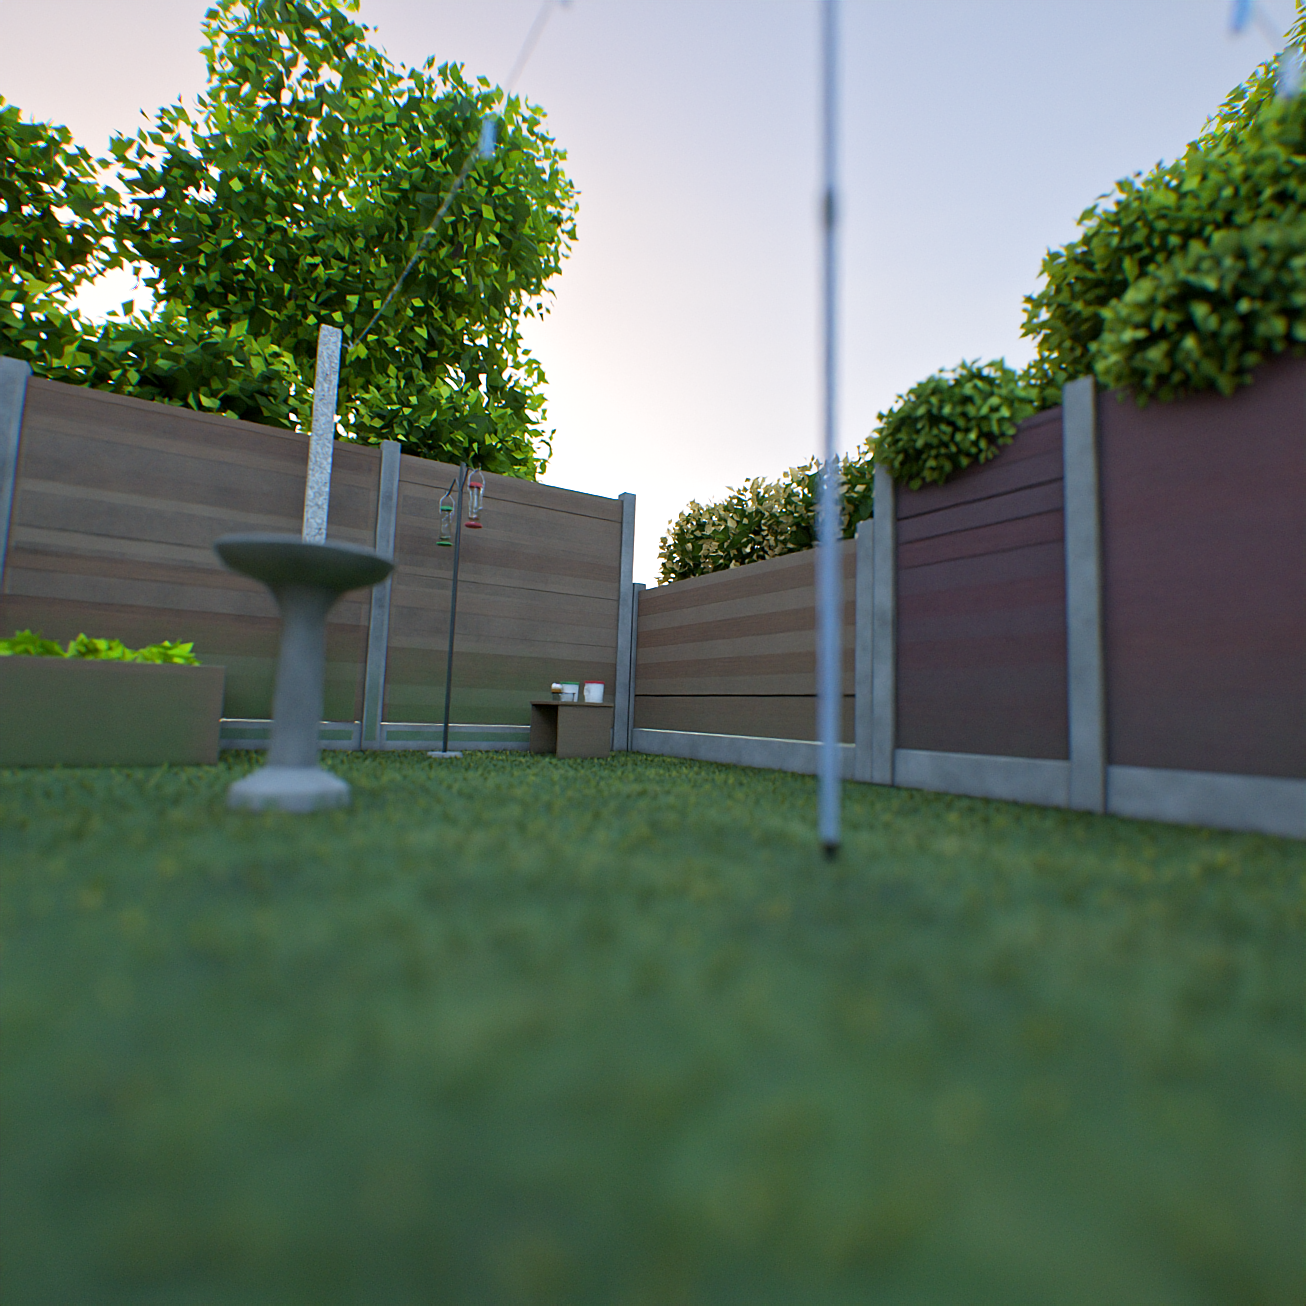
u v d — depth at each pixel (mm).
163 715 2822
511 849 1441
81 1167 433
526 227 5795
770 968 816
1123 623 2345
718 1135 490
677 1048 614
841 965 820
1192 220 2747
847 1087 559
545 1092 536
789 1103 533
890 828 1902
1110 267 3036
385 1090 531
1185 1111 520
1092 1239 403
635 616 5038
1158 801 2212
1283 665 1987
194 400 4128
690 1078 564
